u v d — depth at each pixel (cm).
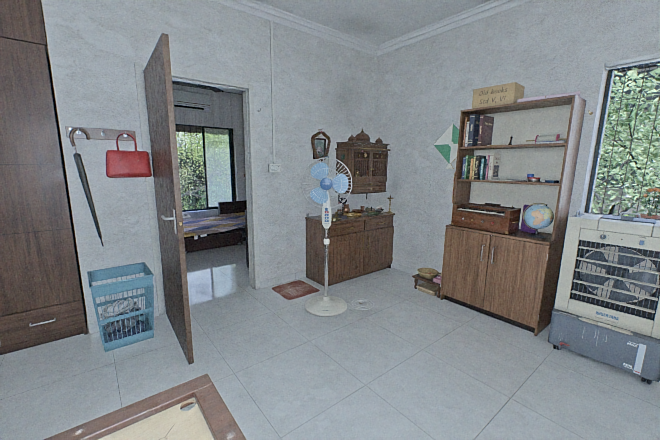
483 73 289.3
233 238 498.7
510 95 249.9
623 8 212.7
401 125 368.7
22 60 194.9
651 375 184.8
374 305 294.1
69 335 235.3
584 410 169.8
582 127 236.7
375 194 413.8
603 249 222.6
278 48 303.6
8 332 209.8
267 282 334.7
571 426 159.2
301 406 170.5
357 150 350.5
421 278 324.9
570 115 218.2
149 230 256.2
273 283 339.7
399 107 368.2
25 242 208.5
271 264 335.8
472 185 307.9
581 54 232.6
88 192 222.3
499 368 204.3
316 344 229.4
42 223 212.4
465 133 281.7
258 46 290.7
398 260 394.5
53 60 205.2
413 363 208.6
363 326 255.7
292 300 303.1
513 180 254.8
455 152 316.4
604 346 199.9
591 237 204.4
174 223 190.9
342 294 318.3
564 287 218.7
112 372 196.6
